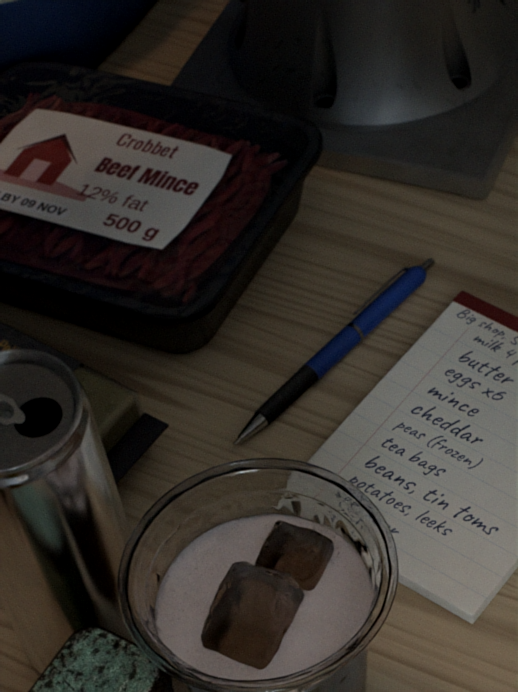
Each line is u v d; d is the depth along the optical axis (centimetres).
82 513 57.5
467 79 81.8
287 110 82.1
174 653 57.6
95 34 86.2
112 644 58.8
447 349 74.4
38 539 57.2
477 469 70.7
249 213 76.1
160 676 58.1
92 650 58.6
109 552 60.4
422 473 70.9
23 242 75.9
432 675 66.4
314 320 76.9
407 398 73.1
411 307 76.9
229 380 75.4
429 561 68.5
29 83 82.6
